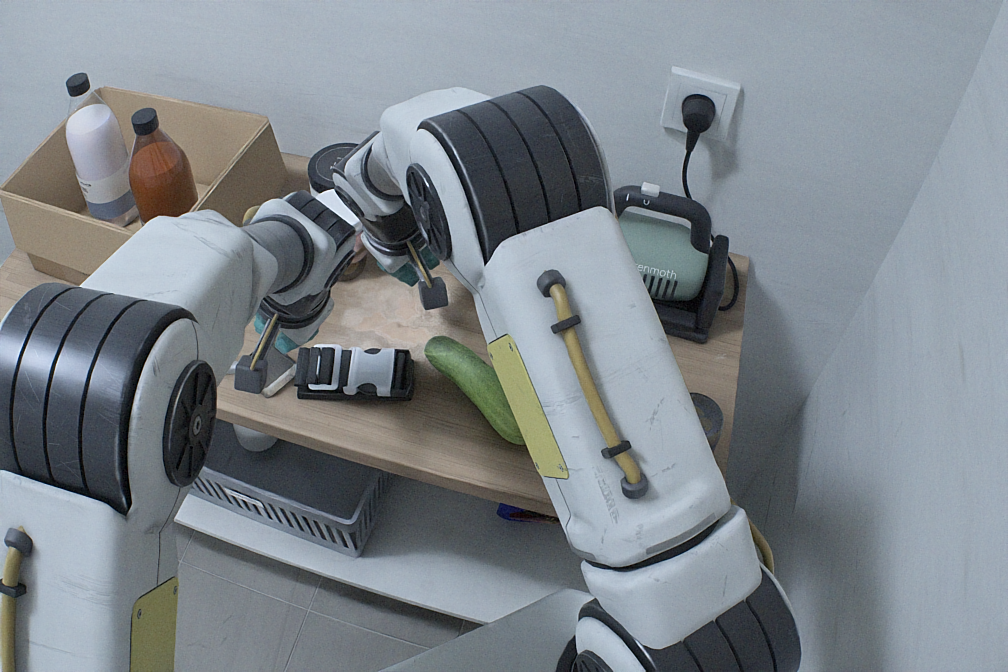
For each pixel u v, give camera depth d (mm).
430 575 1315
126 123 1035
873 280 1033
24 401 257
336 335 940
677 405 383
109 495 266
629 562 368
